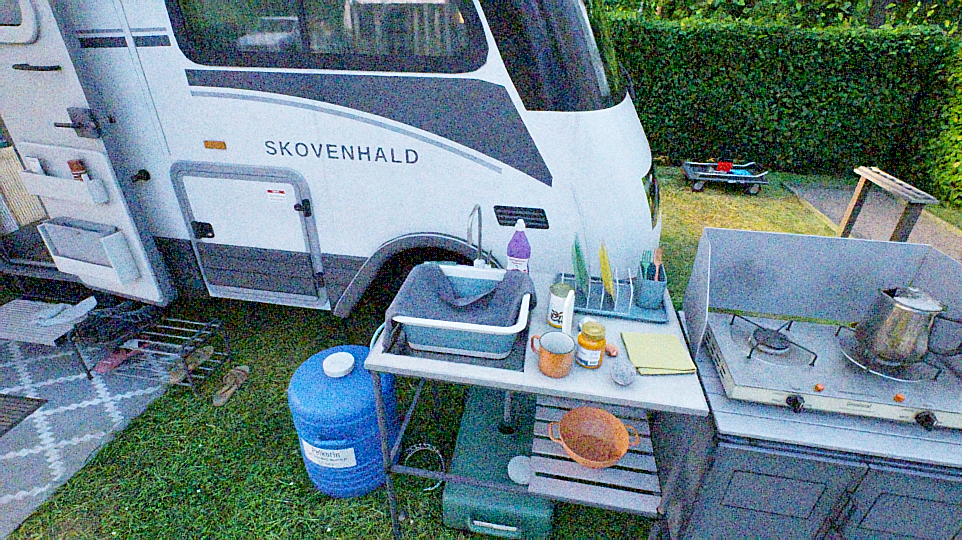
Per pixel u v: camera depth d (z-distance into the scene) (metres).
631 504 1.266
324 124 1.612
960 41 4.241
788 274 1.386
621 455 1.343
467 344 1.189
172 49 1.582
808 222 3.959
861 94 4.548
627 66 4.837
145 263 1.852
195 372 2.236
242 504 1.630
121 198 1.719
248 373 2.211
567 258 1.688
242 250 1.921
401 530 1.543
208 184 1.812
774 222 3.930
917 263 1.302
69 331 2.062
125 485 1.688
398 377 2.200
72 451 1.823
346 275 1.892
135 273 1.875
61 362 2.283
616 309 1.377
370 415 1.510
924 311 1.075
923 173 4.499
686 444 1.103
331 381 1.537
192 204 1.874
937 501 1.042
